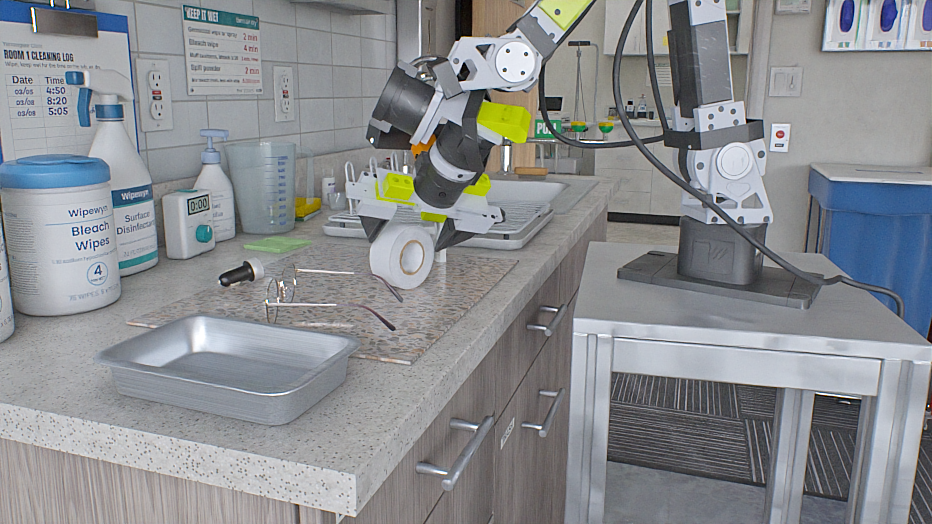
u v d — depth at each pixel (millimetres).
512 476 1074
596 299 736
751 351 646
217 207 1133
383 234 856
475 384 839
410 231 859
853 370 629
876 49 2552
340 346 614
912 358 614
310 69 1544
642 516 1906
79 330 728
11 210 745
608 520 1887
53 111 908
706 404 2595
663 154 5856
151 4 1087
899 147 2635
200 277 933
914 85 2581
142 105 1080
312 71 1552
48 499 574
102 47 975
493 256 1063
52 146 911
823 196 2374
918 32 2485
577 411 694
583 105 6327
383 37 1885
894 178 2259
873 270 2360
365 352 664
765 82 2728
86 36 941
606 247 978
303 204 1338
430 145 818
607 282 801
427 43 1984
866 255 2369
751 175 750
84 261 772
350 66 1719
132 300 831
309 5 1515
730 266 763
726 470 2145
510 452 1048
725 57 723
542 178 1936
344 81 1695
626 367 676
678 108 793
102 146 903
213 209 1128
